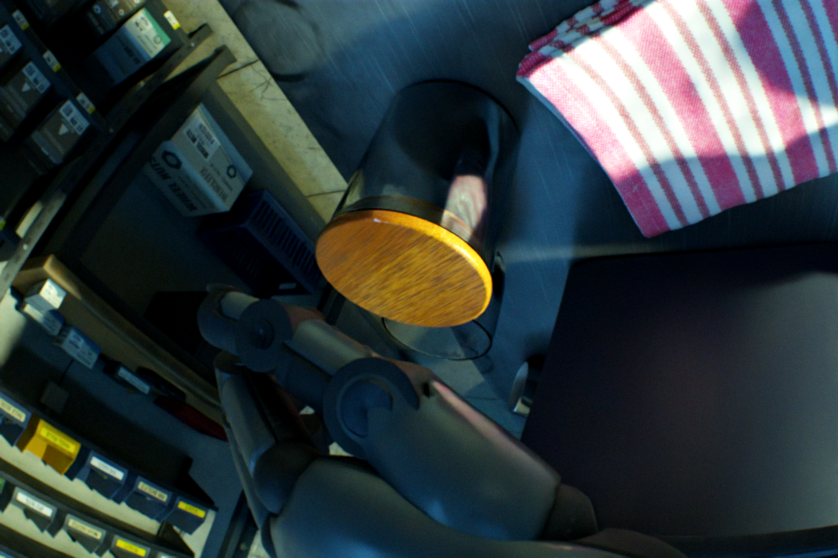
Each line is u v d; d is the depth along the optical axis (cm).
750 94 22.9
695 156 28.2
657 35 22.4
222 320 13.0
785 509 20.3
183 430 178.3
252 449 11.3
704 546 20.6
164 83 162.3
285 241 195.5
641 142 28.8
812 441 21.9
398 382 10.5
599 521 26.5
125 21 125.3
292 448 11.1
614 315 36.2
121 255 159.3
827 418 22.1
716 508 23.1
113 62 128.6
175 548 145.6
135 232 164.6
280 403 12.7
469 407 10.7
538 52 25.4
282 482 10.3
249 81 153.4
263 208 170.8
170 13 123.4
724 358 29.2
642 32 22.4
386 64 31.5
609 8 23.0
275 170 164.0
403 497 9.5
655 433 28.6
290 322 12.1
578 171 34.2
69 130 101.6
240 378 13.6
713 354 29.8
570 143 32.4
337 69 32.8
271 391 13.1
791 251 30.9
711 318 31.6
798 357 25.9
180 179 149.6
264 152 159.5
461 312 29.2
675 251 37.2
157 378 130.6
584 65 24.8
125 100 157.6
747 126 24.7
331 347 11.7
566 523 8.7
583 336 36.3
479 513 8.7
